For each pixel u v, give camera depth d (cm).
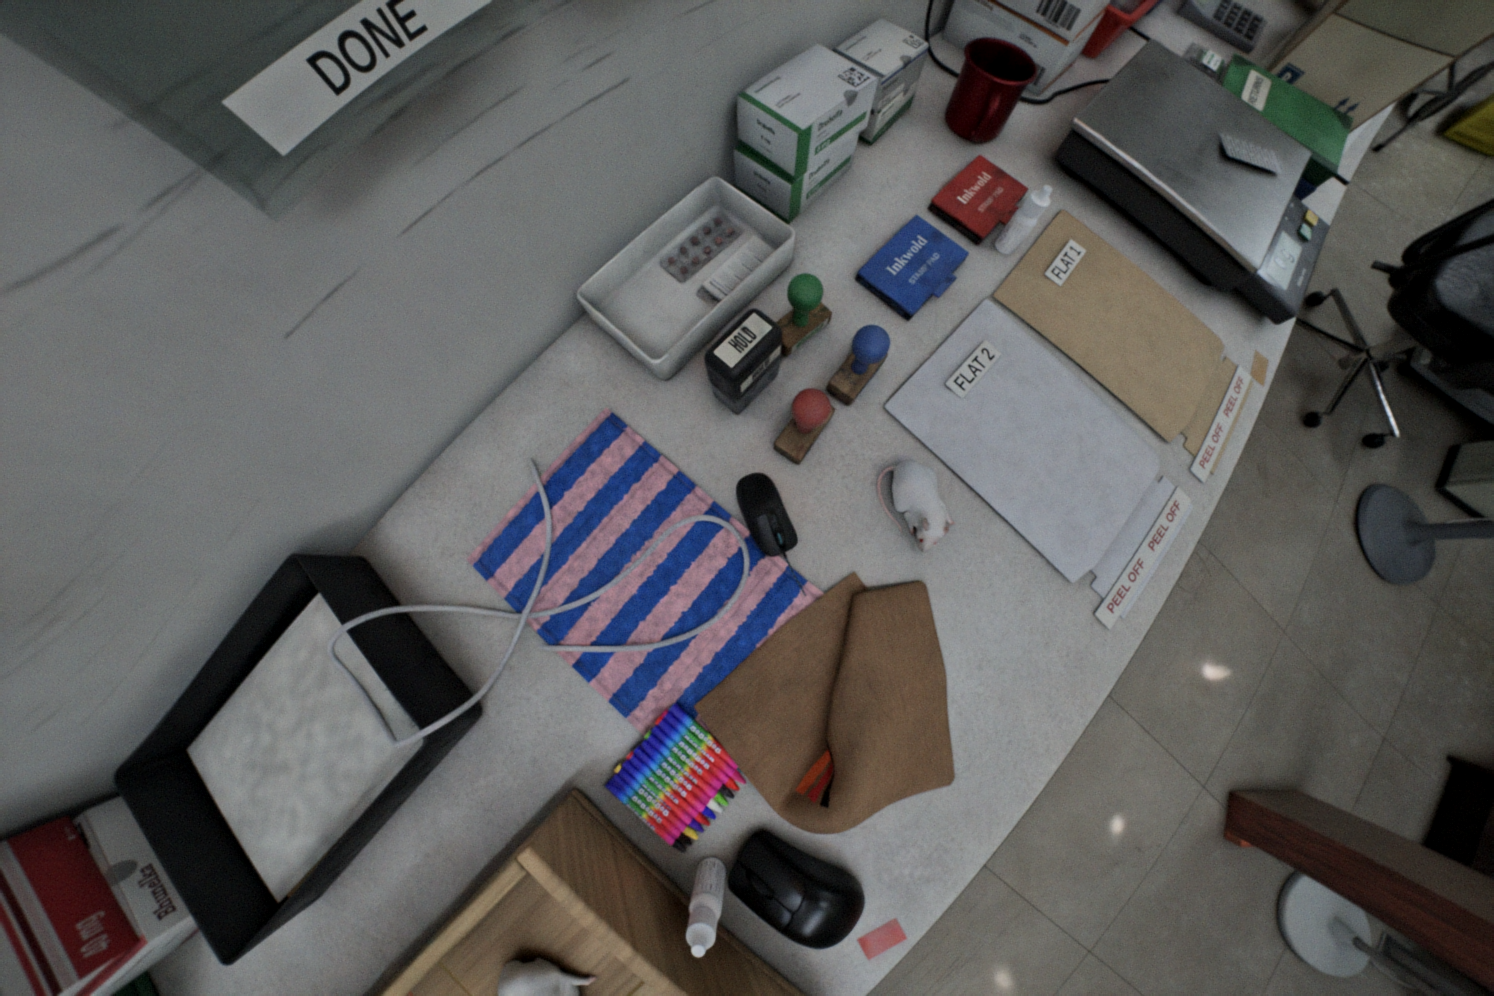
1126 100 38.4
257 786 28.4
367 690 30.1
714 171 40.7
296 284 20.1
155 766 27.4
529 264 32.2
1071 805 97.0
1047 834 95.7
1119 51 49.6
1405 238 134.5
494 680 30.6
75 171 11.7
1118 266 39.7
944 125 45.3
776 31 32.6
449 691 31.4
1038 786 32.0
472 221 26.1
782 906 27.5
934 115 45.6
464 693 32.6
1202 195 35.9
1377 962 86.1
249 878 27.0
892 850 31.2
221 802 28.2
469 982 27.6
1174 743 99.2
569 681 33.9
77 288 13.1
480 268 29.1
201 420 19.8
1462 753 96.0
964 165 44.0
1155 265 41.7
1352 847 68.6
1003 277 41.1
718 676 33.5
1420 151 144.4
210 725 29.5
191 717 28.5
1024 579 35.3
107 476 17.2
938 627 34.6
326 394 25.7
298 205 17.7
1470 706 98.5
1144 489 35.2
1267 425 117.0
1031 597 35.0
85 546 18.0
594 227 34.6
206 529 23.6
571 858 25.6
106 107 11.4
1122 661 33.9
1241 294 41.3
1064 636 34.3
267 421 23.3
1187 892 90.9
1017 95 38.8
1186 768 97.7
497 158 24.4
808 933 26.7
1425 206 138.1
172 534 21.7
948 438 36.5
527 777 32.3
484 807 31.8
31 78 10.6
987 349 37.7
